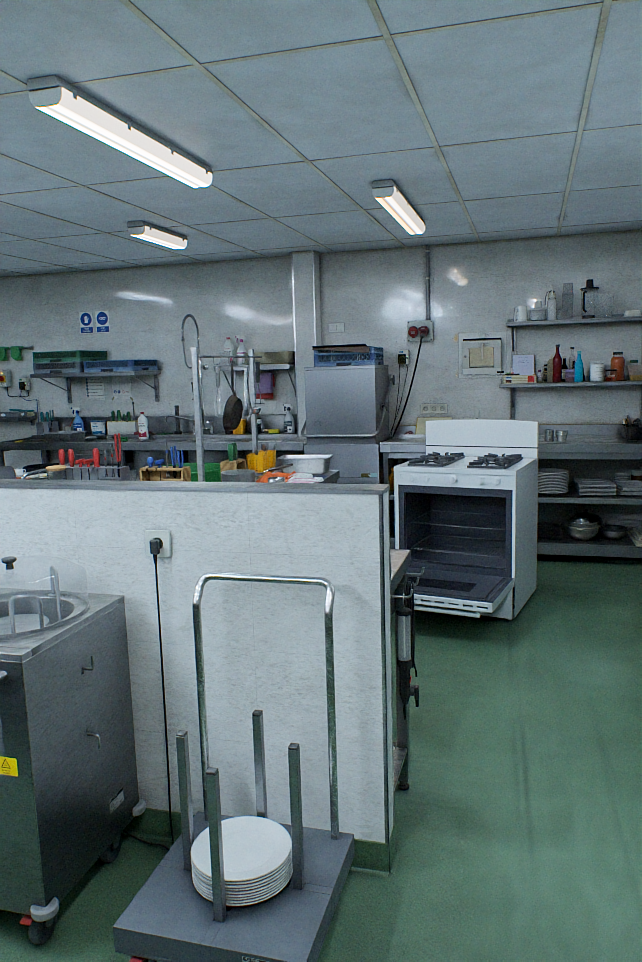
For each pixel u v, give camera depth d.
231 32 2.195
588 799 2.659
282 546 2.235
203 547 2.307
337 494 2.163
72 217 4.732
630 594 4.928
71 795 2.093
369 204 4.622
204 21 2.120
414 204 4.663
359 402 5.943
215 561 2.303
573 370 5.928
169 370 7.147
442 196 4.462
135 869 2.361
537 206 4.843
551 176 4.055
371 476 6.002
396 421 6.625
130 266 7.024
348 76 2.558
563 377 6.044
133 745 2.419
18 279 7.441
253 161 3.576
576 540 5.779
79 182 3.868
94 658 2.195
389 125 3.099
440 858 2.368
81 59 2.351
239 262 6.793
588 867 2.305
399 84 2.646
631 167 3.915
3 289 7.505
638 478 6.014
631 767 2.857
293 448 6.146
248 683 2.338
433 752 3.012
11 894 2.011
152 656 2.418
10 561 2.156
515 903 2.162
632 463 6.144
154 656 2.416
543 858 2.353
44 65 2.388
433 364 6.460
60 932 2.105
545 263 6.090
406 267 6.396
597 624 4.395
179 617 2.369
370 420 5.942
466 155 3.588
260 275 6.758
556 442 5.695
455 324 6.358
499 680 3.669
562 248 6.038
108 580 2.420
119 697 2.332
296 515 2.207
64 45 2.247
